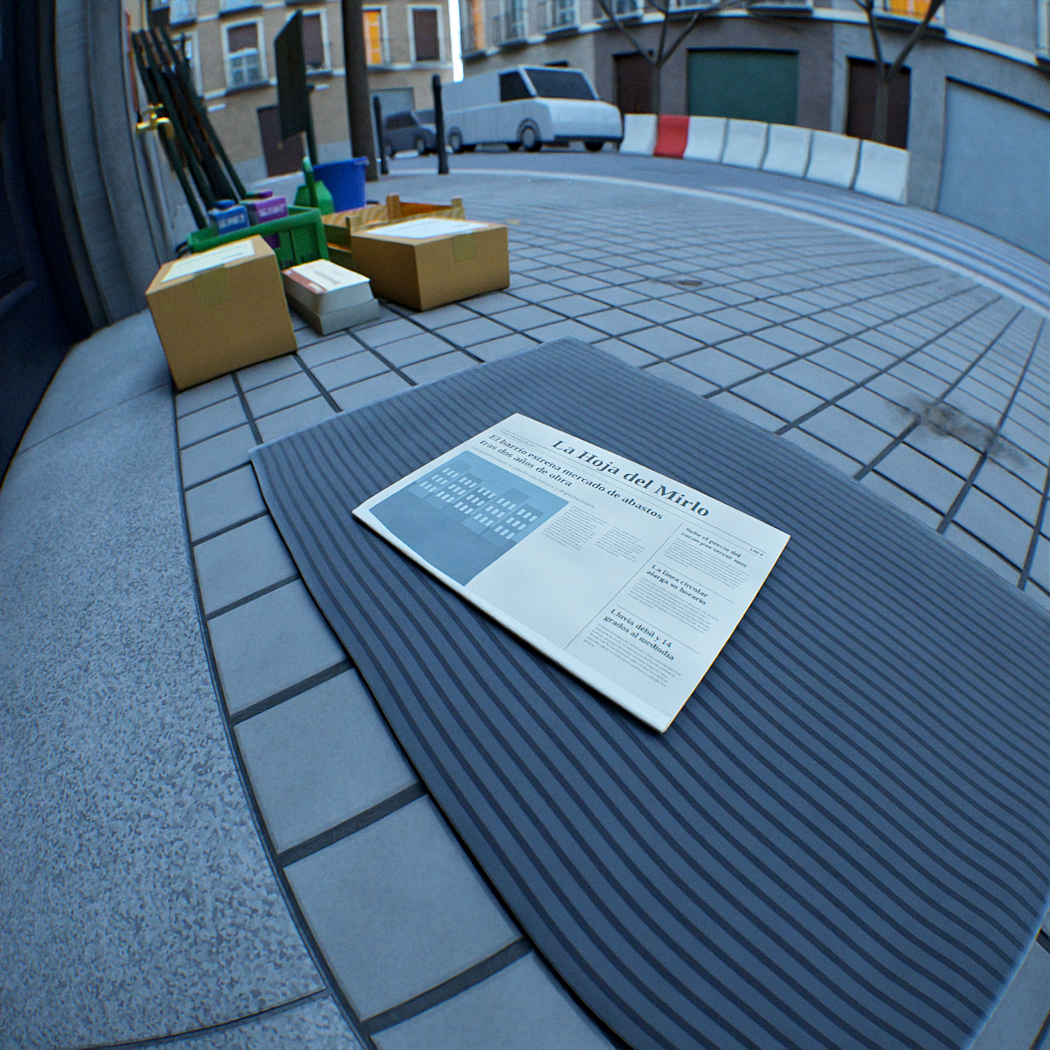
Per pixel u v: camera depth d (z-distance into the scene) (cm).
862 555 35.7
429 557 36.7
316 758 26.7
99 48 66.6
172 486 48.3
